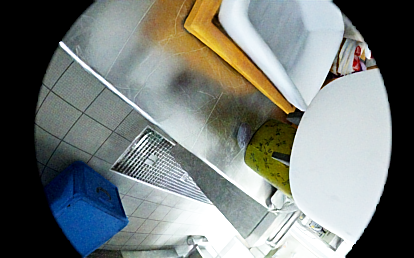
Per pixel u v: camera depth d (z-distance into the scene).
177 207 1.672
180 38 0.086
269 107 0.181
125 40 0.070
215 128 0.139
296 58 0.126
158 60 0.085
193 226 2.100
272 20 0.093
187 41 0.090
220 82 0.119
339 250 1.580
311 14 0.105
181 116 0.111
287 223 0.744
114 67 0.073
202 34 0.057
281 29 0.098
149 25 0.074
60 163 0.789
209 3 0.053
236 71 0.124
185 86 0.103
